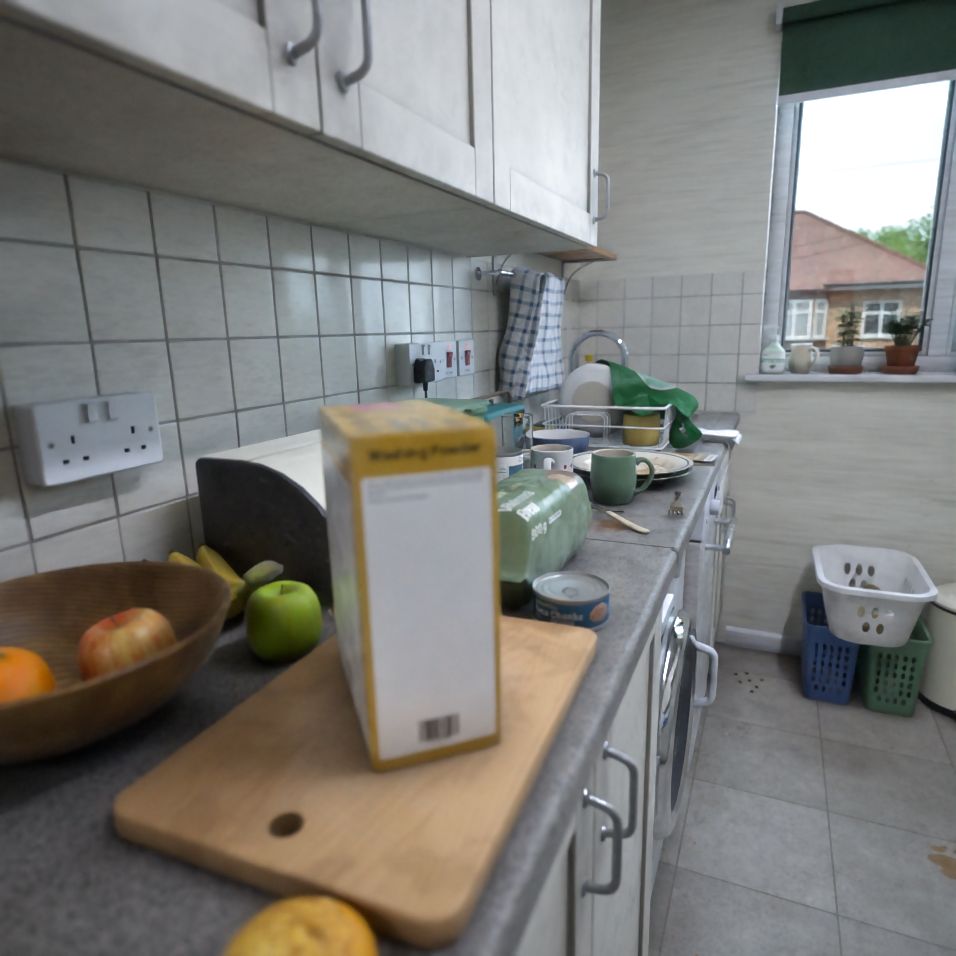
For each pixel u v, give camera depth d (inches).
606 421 68.13
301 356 41.95
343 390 46.29
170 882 15.21
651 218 92.16
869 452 87.32
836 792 68.26
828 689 83.88
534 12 41.35
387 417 18.72
